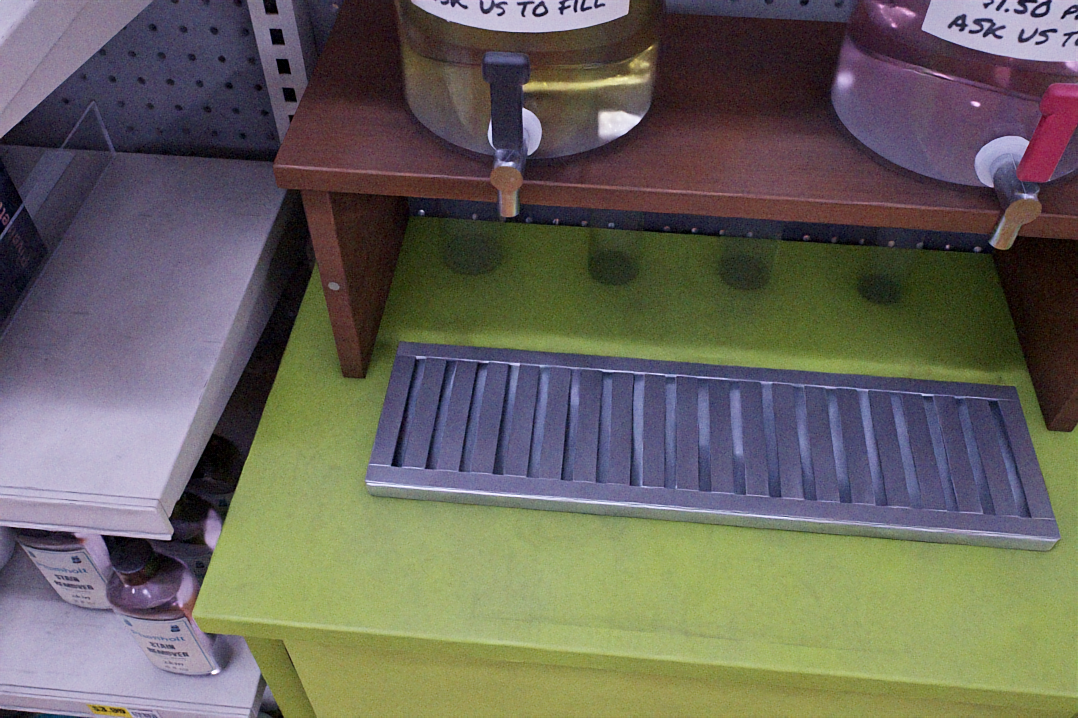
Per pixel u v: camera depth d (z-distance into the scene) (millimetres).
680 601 614
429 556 634
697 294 794
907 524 631
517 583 621
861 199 554
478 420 703
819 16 719
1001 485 651
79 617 861
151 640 771
